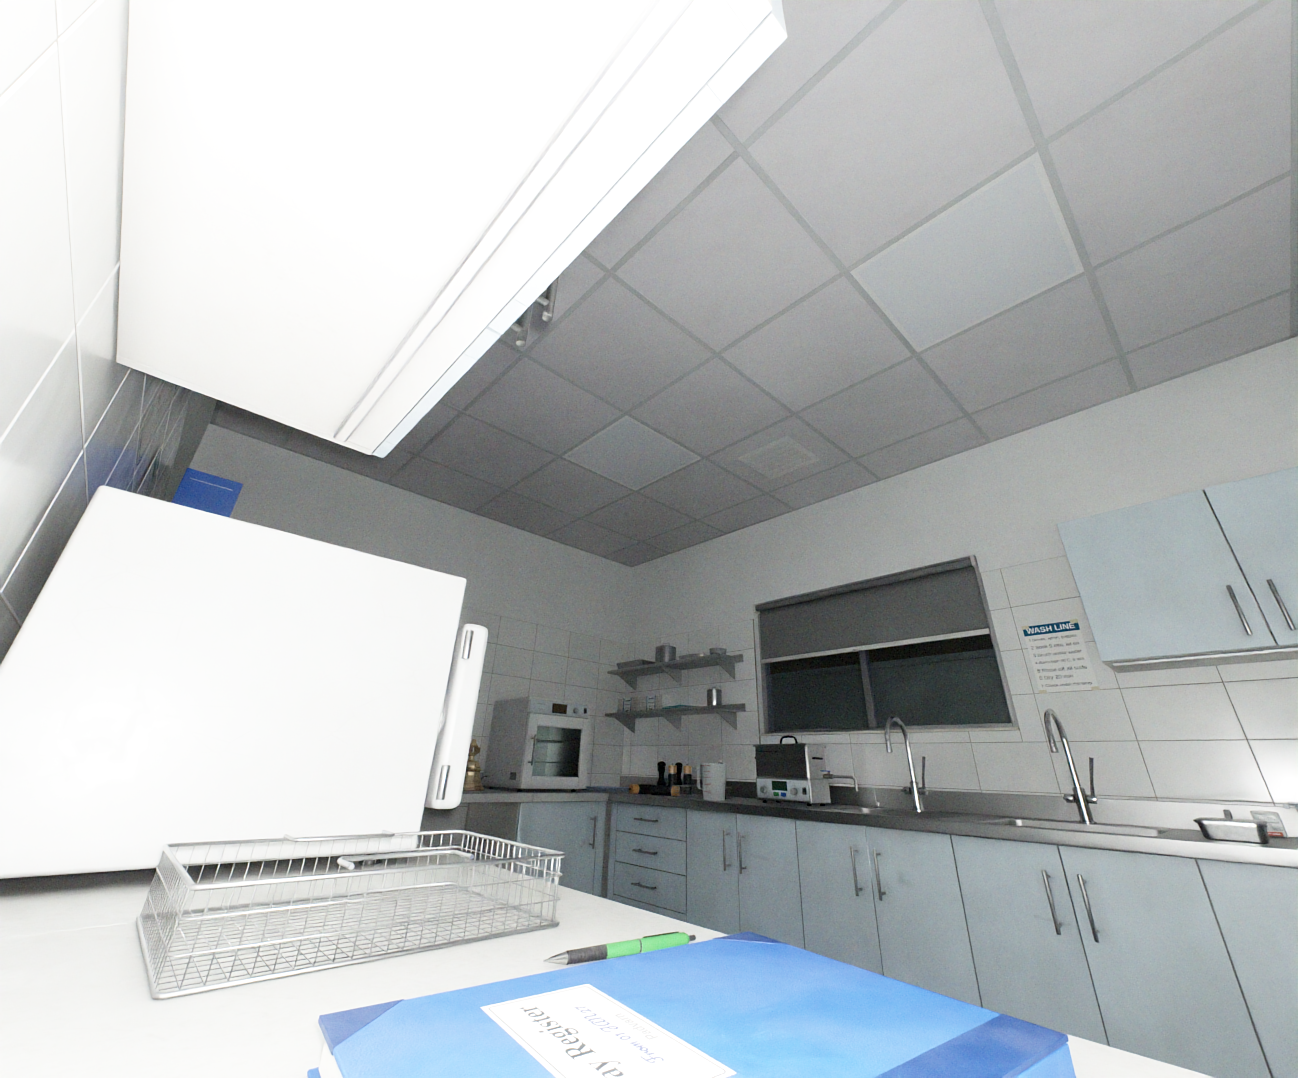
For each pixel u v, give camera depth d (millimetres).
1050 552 2498
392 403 720
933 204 1683
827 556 3362
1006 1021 281
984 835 1846
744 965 351
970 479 2871
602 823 3158
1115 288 1947
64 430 590
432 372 660
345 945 432
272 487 3031
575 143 404
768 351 2292
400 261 515
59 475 644
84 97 346
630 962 349
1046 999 1626
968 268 1889
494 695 3563
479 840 3030
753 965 351
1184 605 1881
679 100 384
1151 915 1527
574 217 468
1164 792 1993
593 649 4233
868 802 2712
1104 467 2450
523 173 435
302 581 799
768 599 3587
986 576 2664
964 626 2687
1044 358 2279
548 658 3929
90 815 591
